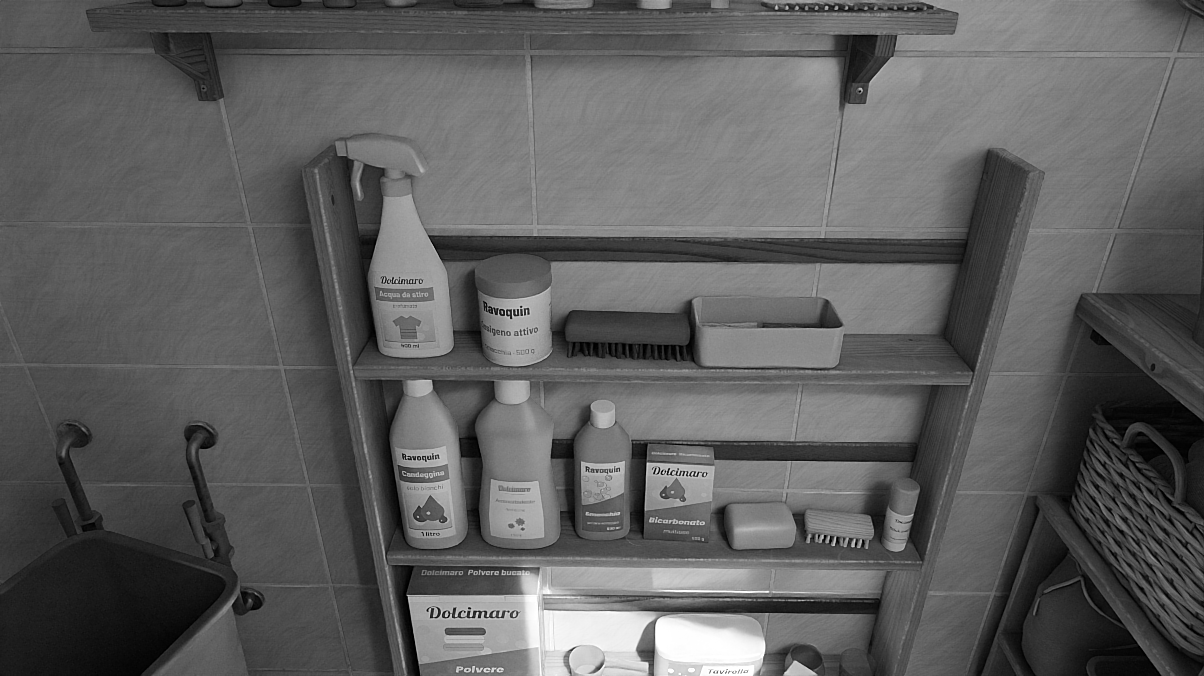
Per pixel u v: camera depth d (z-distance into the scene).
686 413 1.054
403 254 0.871
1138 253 0.934
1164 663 0.831
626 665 1.201
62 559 1.056
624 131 0.874
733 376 0.910
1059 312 0.973
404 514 1.040
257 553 1.188
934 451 1.012
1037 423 1.053
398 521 1.119
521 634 1.129
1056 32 0.817
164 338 1.010
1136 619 0.883
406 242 0.867
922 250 0.926
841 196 0.906
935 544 1.027
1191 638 0.821
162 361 1.026
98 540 1.073
